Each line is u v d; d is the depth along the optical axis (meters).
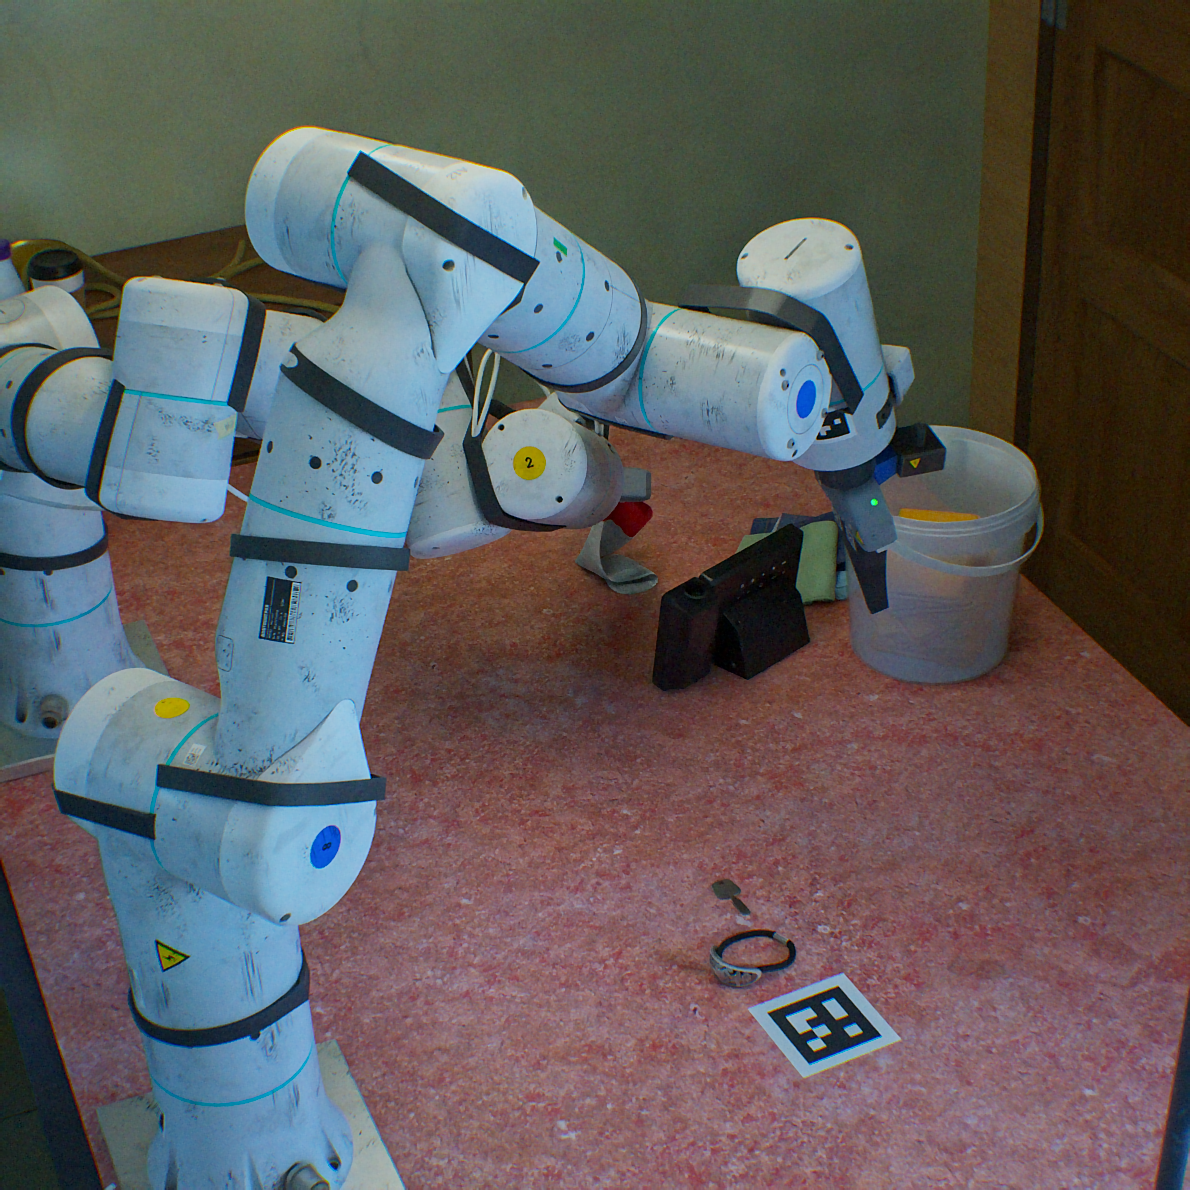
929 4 3.224
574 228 3.178
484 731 2.193
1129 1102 1.735
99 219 2.892
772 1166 1.698
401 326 1.389
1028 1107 1.737
